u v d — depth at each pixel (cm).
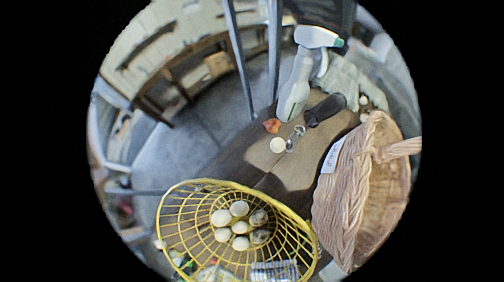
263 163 28.0
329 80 34.8
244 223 19.1
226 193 25.0
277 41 22.7
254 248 16.7
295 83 18.9
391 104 40.9
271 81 41.0
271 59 30.6
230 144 31.4
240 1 71.1
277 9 12.2
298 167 26.2
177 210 23.1
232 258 15.4
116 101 119.5
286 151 27.4
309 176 24.7
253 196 24.5
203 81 142.9
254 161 28.5
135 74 57.3
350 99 28.8
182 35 75.3
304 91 20.5
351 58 73.3
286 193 23.8
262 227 20.3
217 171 28.3
